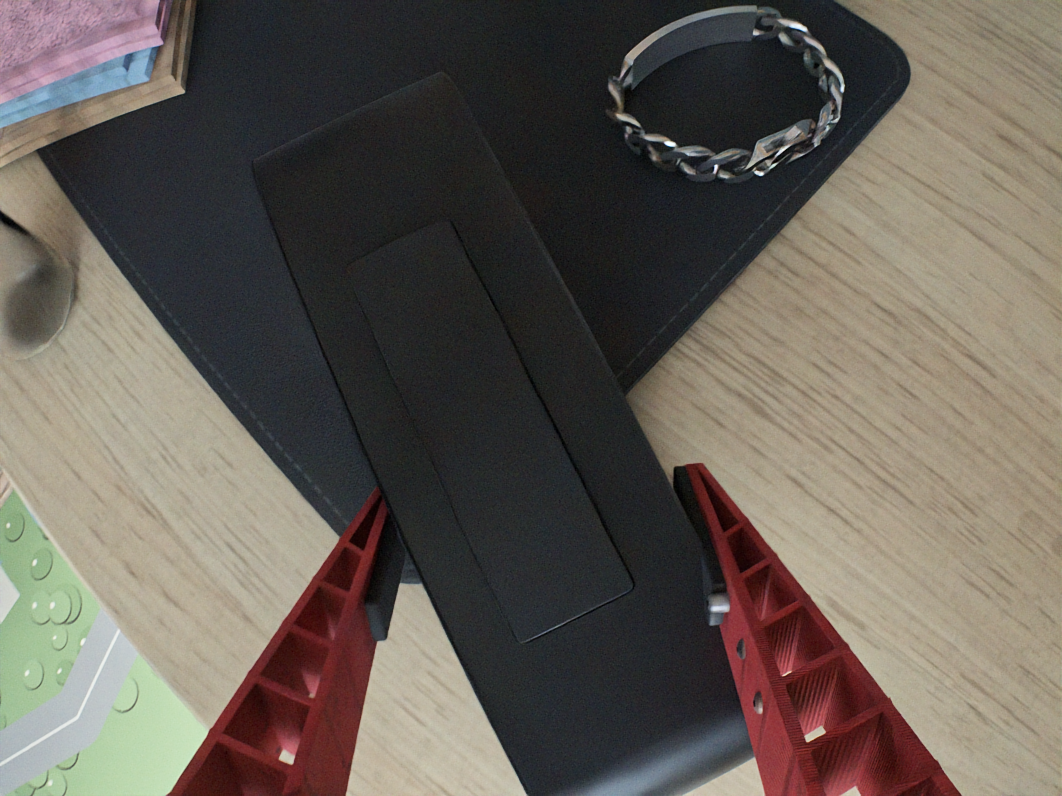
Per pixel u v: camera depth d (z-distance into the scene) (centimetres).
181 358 20.1
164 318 20.1
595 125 20.4
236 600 18.0
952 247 18.9
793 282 19.0
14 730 91.8
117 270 21.3
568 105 20.7
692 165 19.8
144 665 93.3
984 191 19.3
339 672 8.2
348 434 18.6
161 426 19.6
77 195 21.9
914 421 17.7
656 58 20.3
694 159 19.8
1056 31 20.7
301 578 18.1
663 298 18.8
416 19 22.3
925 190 19.4
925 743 15.4
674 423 18.3
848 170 19.8
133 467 19.3
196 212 21.0
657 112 20.4
